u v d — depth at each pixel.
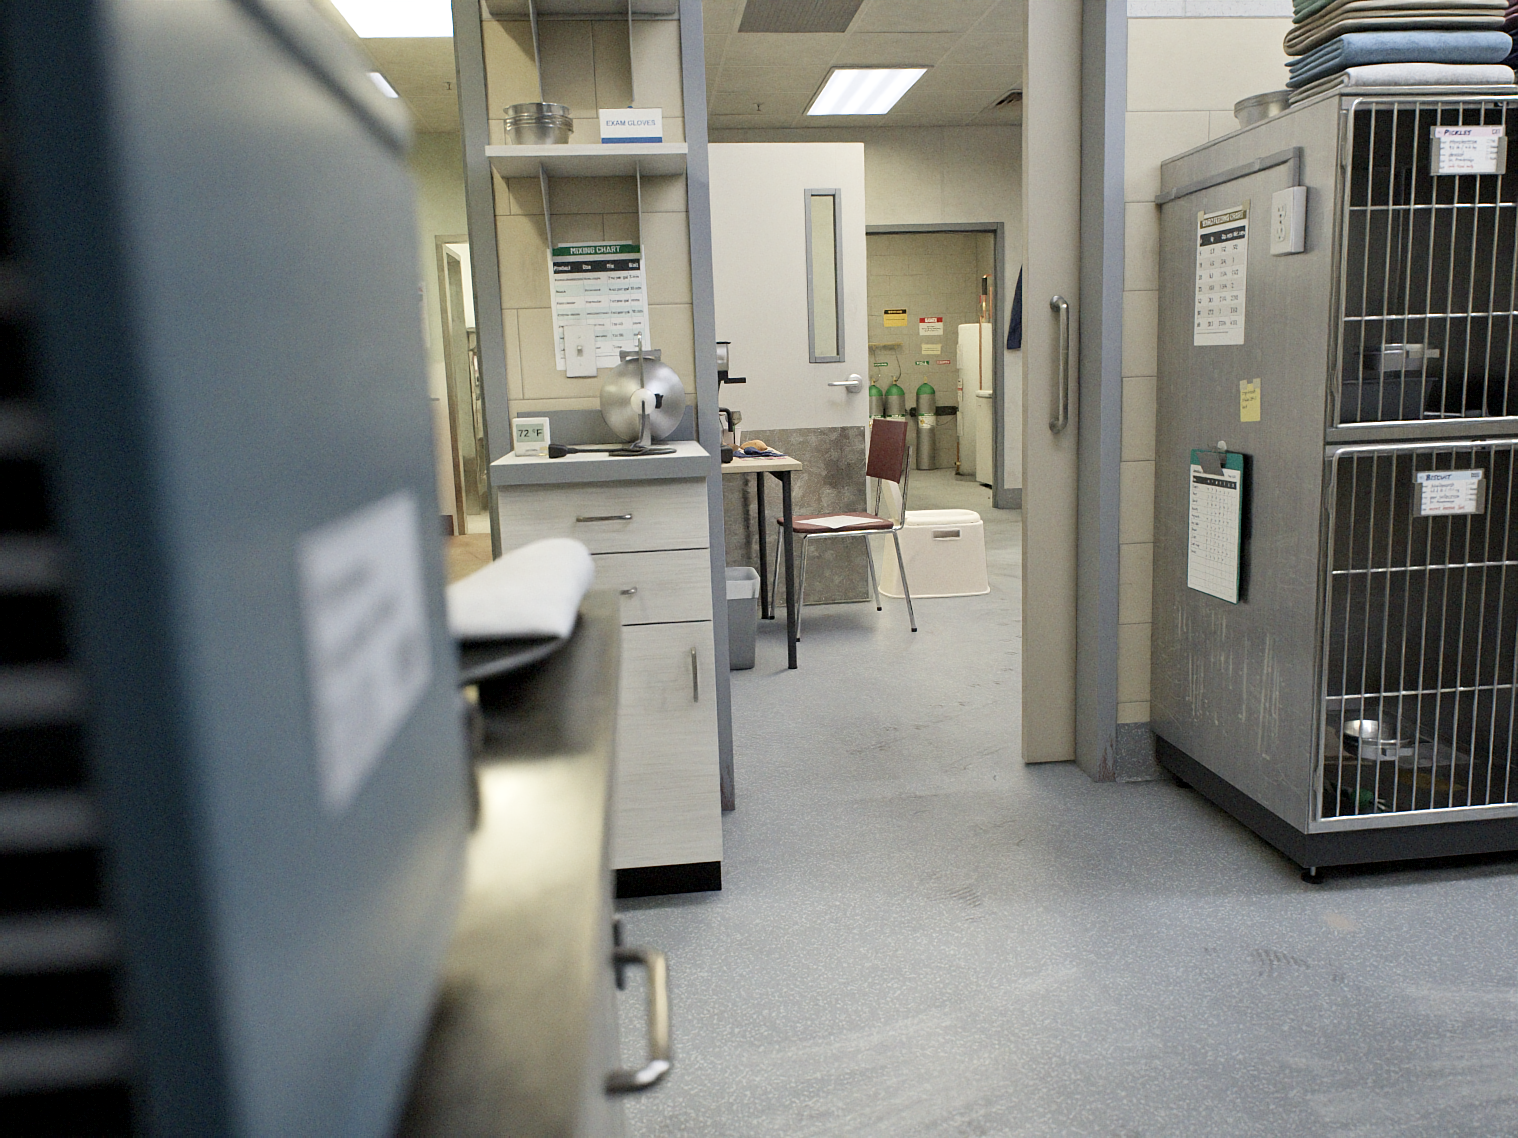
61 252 0.116
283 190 0.167
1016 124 8.264
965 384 10.821
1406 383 2.535
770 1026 1.899
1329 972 2.004
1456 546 2.676
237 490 0.142
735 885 2.430
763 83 6.848
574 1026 0.261
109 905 0.133
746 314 5.065
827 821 2.759
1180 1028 1.852
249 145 0.153
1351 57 2.098
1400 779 2.502
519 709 0.515
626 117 2.338
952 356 12.333
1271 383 2.300
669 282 2.642
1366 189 2.775
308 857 0.162
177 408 0.124
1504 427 2.171
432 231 7.963
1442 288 2.664
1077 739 3.064
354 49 0.222
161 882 0.128
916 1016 1.913
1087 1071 1.748
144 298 0.119
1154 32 2.673
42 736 0.278
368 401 0.214
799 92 7.087
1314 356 2.150
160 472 0.121
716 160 4.940
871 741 3.345
